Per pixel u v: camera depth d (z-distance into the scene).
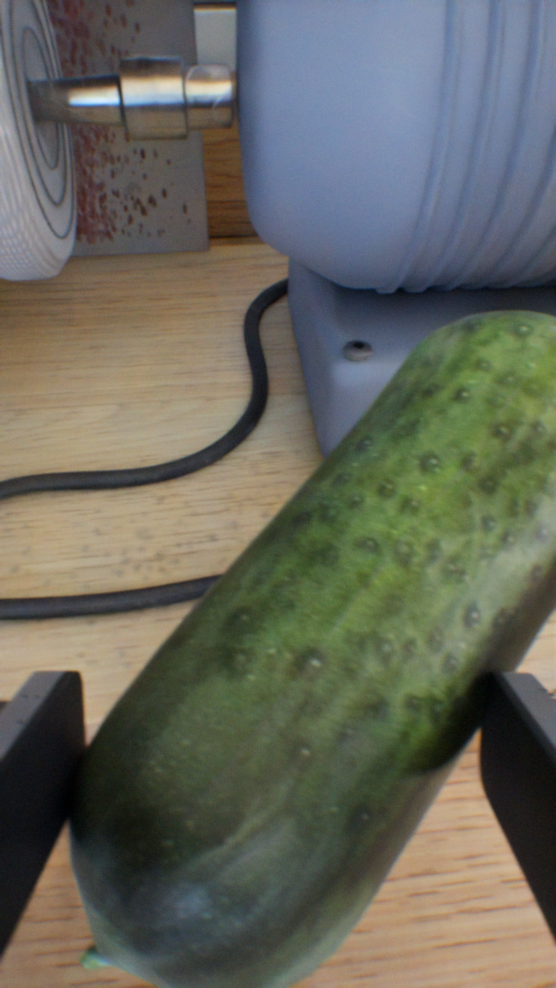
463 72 0.150
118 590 0.212
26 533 0.228
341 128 0.160
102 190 0.328
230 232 0.409
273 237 0.200
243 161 0.204
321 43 0.153
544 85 0.153
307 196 0.176
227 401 0.275
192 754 0.089
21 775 0.085
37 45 0.197
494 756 0.104
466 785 0.194
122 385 0.281
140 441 0.259
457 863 0.181
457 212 0.172
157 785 0.088
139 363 0.292
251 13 0.162
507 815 0.098
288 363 0.293
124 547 0.224
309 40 0.154
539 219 0.177
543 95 0.154
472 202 0.169
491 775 0.105
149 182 0.328
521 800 0.092
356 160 0.163
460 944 0.168
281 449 0.257
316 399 0.243
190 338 0.305
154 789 0.088
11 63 0.166
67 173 0.225
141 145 0.314
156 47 0.285
